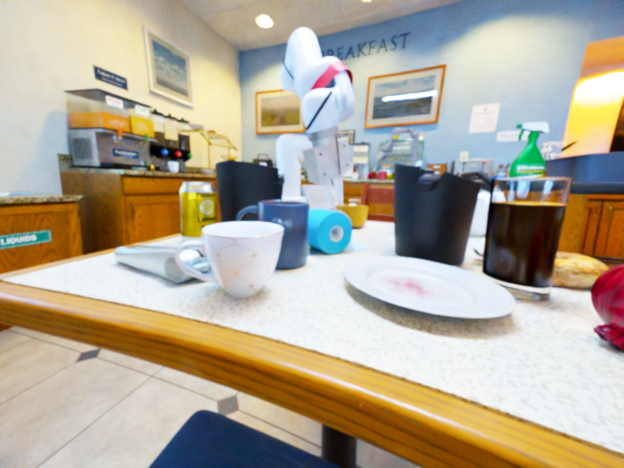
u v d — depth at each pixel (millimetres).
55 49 2062
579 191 1049
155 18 2744
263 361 193
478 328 249
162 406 1050
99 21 2307
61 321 266
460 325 252
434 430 153
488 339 233
